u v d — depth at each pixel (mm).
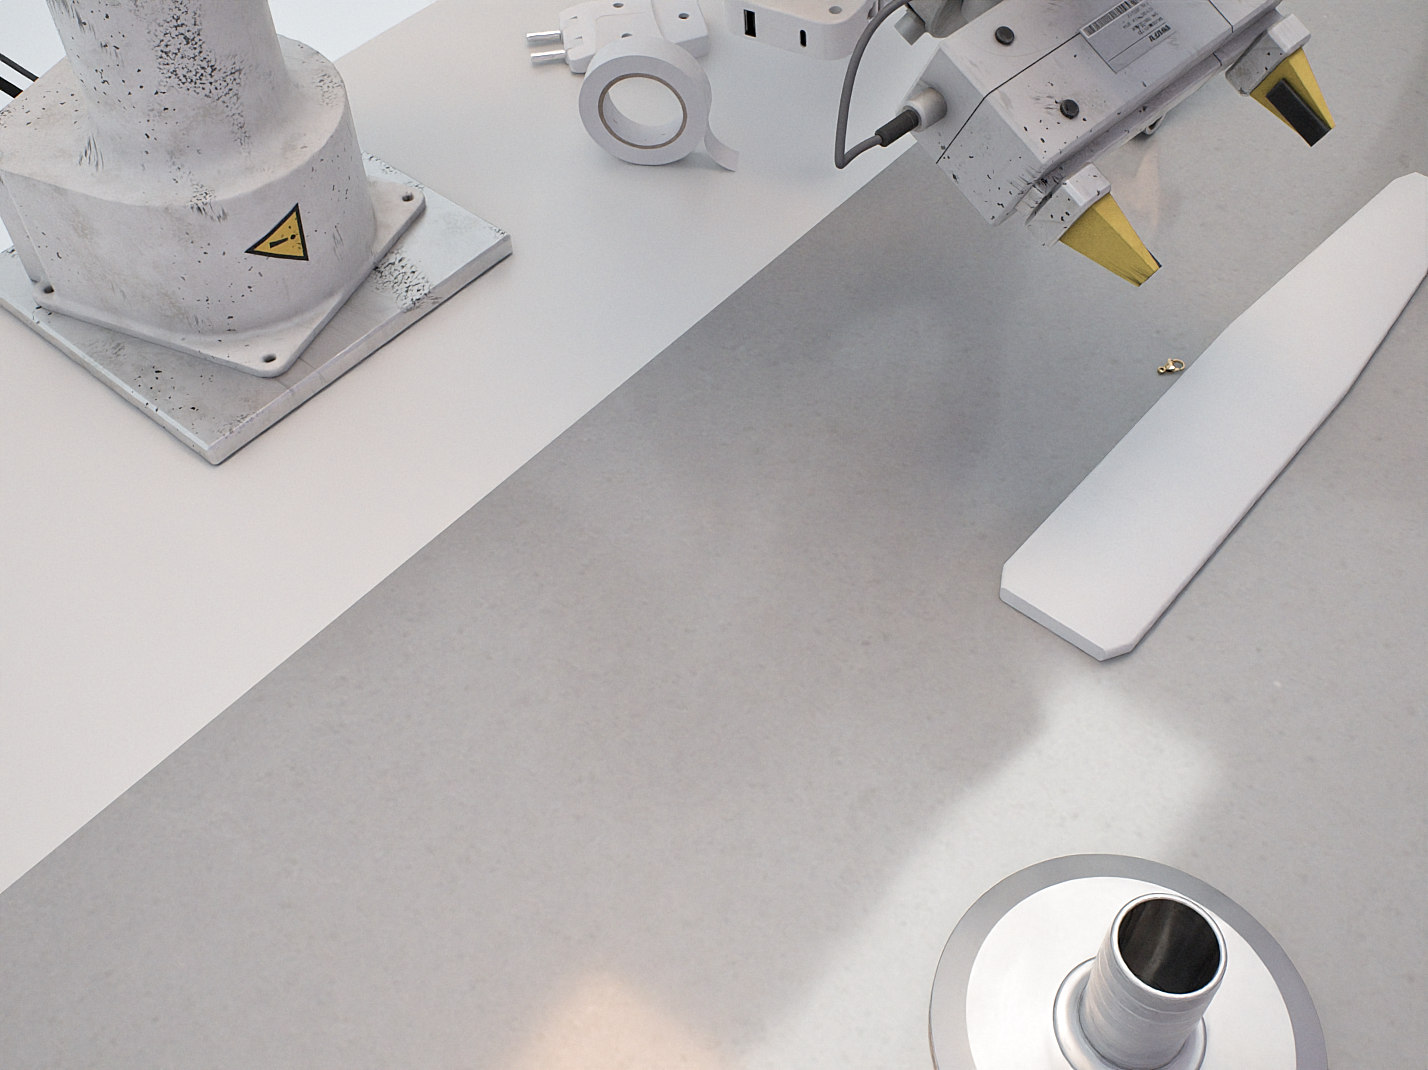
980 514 603
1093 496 598
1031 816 519
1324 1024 472
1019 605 571
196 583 589
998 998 470
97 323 664
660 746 538
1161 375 651
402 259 691
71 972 487
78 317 666
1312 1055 460
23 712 553
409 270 686
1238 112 768
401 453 631
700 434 633
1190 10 512
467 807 523
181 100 588
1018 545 593
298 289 649
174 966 488
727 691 552
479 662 561
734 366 658
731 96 786
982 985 473
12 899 503
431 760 535
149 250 616
